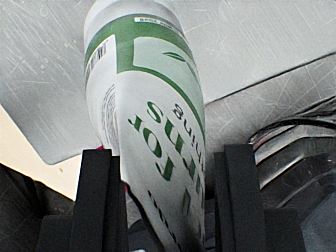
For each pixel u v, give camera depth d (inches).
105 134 7.66
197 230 7.31
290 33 14.77
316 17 14.29
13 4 18.36
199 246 7.25
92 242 6.07
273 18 14.79
